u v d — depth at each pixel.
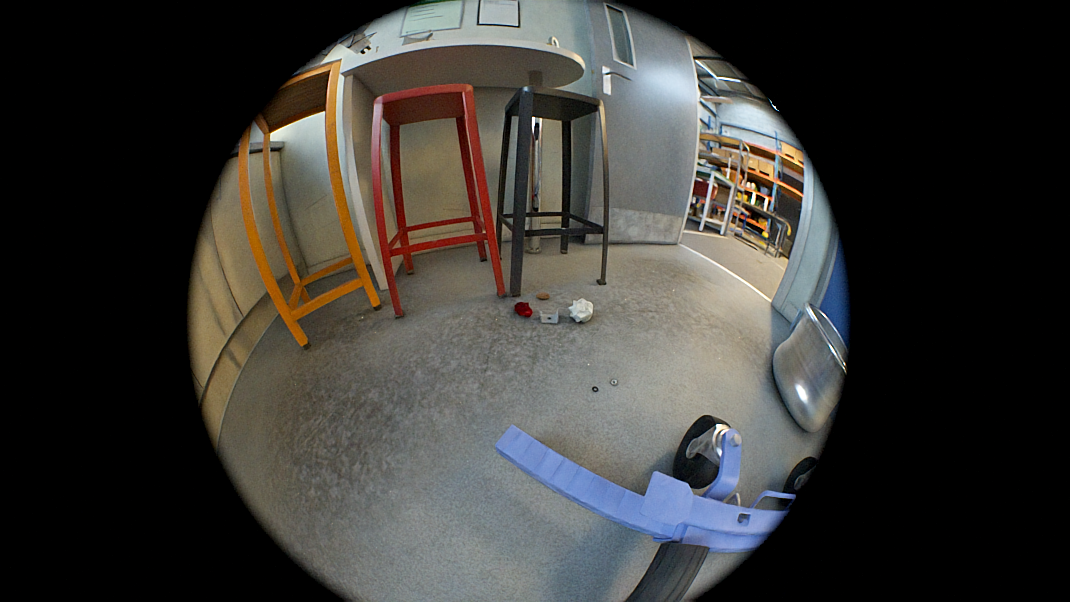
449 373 0.442
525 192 0.518
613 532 0.191
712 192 2.400
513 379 0.431
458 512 0.227
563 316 0.605
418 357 0.478
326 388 0.379
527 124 0.416
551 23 0.368
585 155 0.996
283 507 0.117
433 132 0.734
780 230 3.015
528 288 0.739
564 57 0.362
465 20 0.293
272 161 0.369
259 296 0.478
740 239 2.599
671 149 0.852
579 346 0.506
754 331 0.519
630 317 0.599
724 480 0.122
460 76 0.497
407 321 0.593
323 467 0.233
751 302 0.692
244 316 0.377
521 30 0.407
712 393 0.359
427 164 0.825
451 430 0.338
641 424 0.333
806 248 0.353
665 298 0.691
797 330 0.263
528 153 0.460
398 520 0.199
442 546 0.179
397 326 0.574
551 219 1.203
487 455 0.305
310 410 0.323
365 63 0.200
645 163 0.901
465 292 0.722
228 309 0.279
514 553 0.179
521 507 0.237
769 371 0.364
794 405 0.206
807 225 0.294
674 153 0.870
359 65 0.194
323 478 0.216
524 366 0.459
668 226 1.208
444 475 0.272
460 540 0.191
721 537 0.081
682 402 0.357
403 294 0.725
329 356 0.464
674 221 1.192
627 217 1.102
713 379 0.389
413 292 0.734
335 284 0.844
